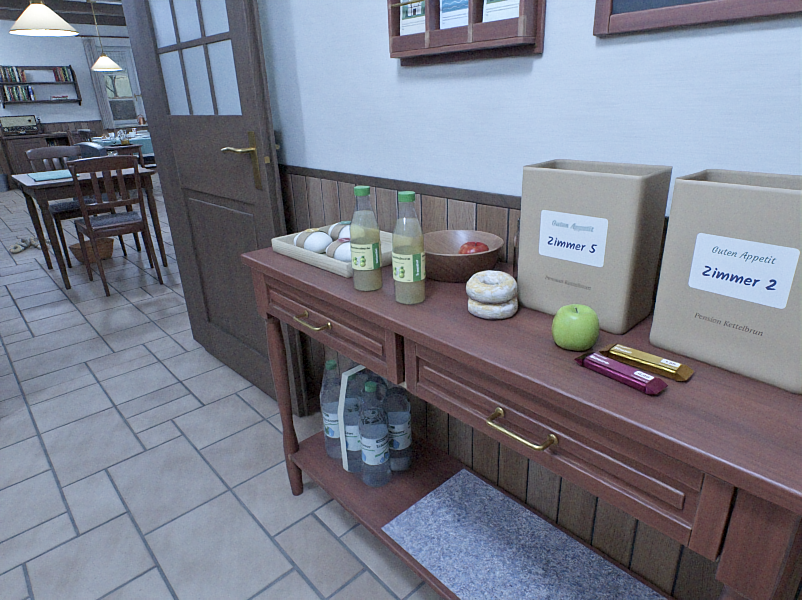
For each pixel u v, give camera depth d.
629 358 0.749
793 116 0.760
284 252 1.341
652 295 0.898
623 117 0.942
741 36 0.779
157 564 1.439
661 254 0.954
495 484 1.494
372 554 1.441
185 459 1.854
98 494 1.704
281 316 1.317
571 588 1.131
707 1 0.784
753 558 0.580
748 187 0.648
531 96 1.069
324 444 1.636
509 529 1.289
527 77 1.063
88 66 8.569
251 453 1.872
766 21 0.752
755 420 0.621
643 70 0.895
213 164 1.956
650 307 0.902
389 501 1.396
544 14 0.992
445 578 1.166
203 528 1.551
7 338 2.893
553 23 0.991
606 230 0.807
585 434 0.699
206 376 2.409
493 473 1.487
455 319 0.929
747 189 0.649
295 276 1.186
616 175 0.771
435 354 0.892
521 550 1.229
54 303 3.383
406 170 1.413
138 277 3.826
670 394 0.679
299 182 1.838
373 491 1.434
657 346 0.799
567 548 1.229
